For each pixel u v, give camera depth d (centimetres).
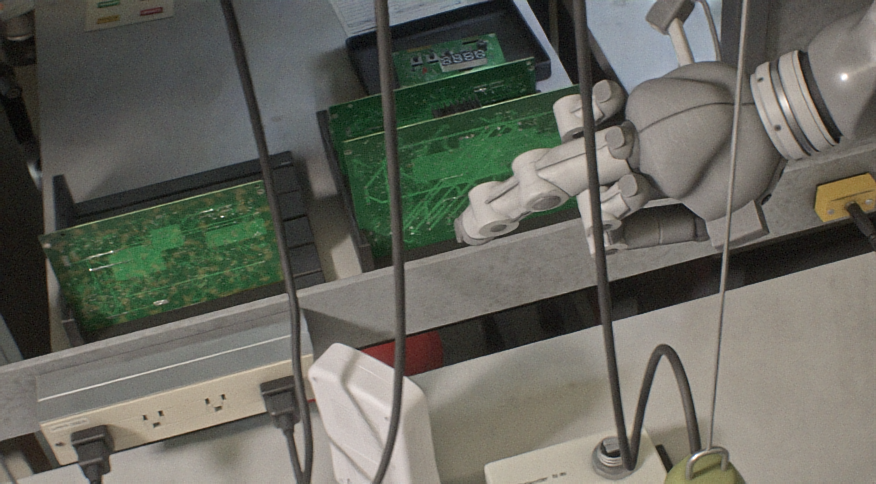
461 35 148.2
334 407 97.0
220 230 116.2
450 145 116.4
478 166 118.9
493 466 100.5
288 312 103.7
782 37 108.3
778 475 103.3
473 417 110.4
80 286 116.3
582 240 107.2
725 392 109.7
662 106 72.3
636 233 77.6
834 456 104.1
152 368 100.9
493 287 108.3
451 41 147.1
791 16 106.9
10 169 172.9
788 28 107.8
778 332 113.7
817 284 117.1
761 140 72.4
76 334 116.9
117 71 150.6
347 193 123.8
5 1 180.7
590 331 115.9
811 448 104.8
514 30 147.9
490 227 78.6
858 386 108.7
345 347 96.2
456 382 113.3
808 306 115.4
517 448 107.7
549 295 110.8
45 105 147.4
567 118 75.9
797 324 114.1
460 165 118.3
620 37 145.7
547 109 116.5
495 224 78.3
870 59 68.5
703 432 107.0
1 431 105.0
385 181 117.2
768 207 110.3
